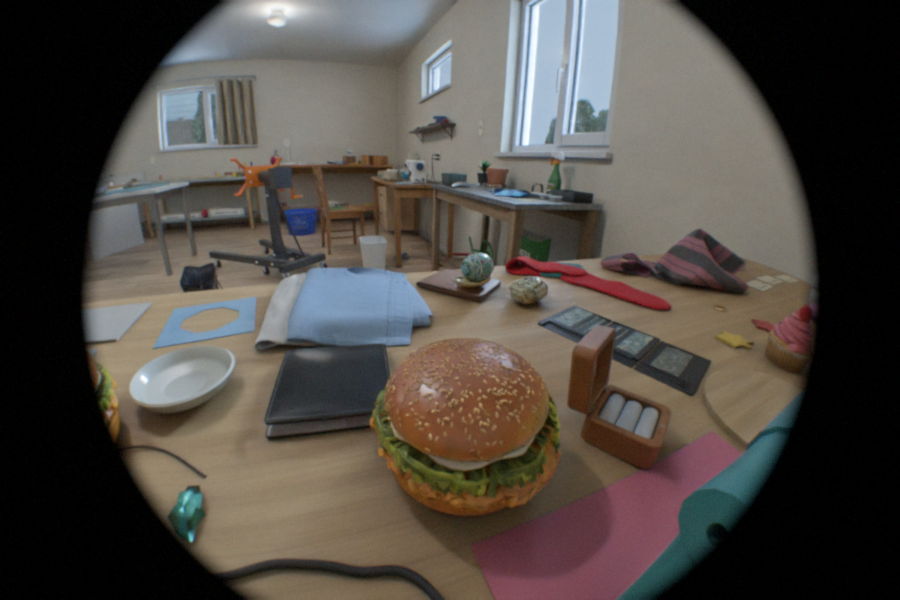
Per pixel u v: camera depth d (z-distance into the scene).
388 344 0.345
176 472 0.181
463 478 0.150
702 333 0.396
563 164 1.664
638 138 1.223
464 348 0.200
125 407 0.224
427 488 0.159
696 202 1.039
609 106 1.401
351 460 0.208
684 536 0.080
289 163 4.385
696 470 0.200
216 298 0.437
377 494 0.186
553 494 0.190
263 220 4.915
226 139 4.292
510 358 0.196
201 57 3.598
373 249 2.644
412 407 0.166
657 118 1.129
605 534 0.163
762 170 0.813
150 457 0.186
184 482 0.175
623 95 1.254
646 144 1.194
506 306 0.454
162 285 2.369
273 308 0.380
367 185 5.308
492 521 0.173
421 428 0.157
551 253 1.838
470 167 2.728
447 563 0.151
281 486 0.185
